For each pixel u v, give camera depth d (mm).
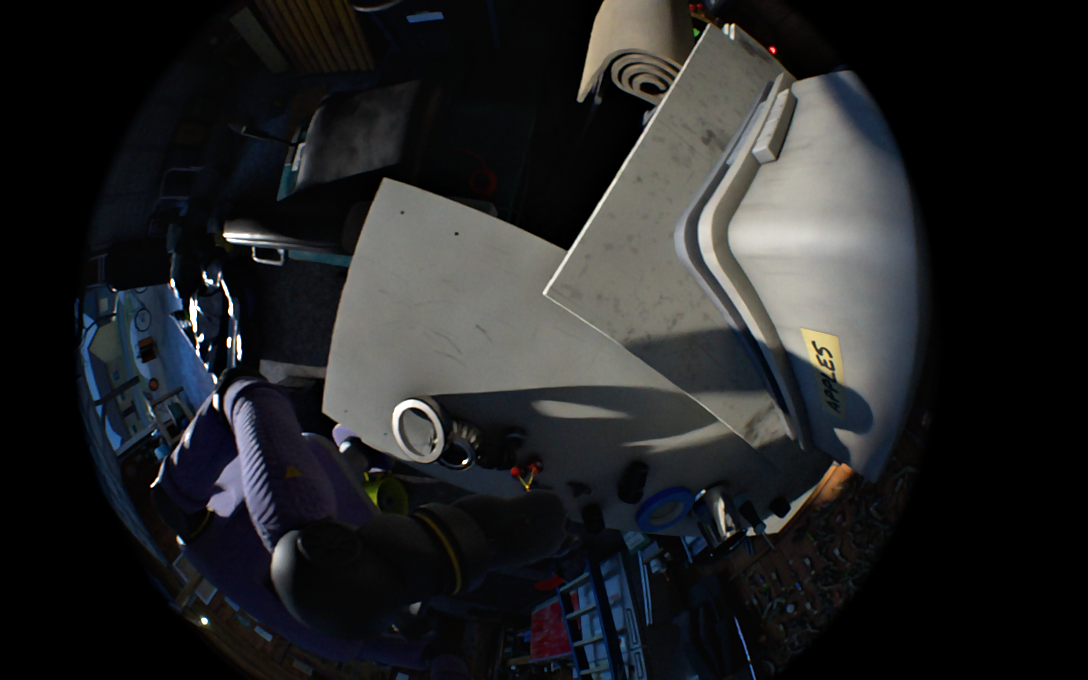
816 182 77
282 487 94
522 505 162
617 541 1829
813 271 97
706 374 273
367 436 392
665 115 200
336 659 142
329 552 70
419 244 310
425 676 1452
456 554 109
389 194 295
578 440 365
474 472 393
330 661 979
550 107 922
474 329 333
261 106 927
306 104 1057
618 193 232
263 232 328
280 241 343
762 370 245
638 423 354
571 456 374
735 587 875
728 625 515
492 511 151
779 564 663
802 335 148
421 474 1705
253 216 329
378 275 323
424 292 325
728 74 158
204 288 1050
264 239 336
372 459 706
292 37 516
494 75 795
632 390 341
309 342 1506
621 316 264
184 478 128
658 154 216
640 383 338
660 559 1333
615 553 1842
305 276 1392
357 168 543
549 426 362
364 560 77
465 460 355
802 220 92
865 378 74
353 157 532
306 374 1574
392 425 348
